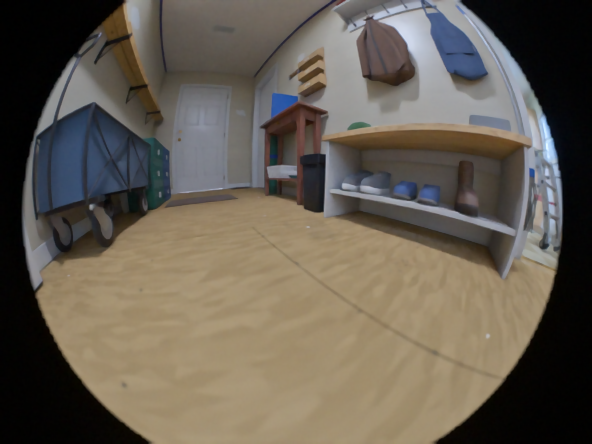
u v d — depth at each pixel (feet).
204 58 4.656
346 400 0.251
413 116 1.908
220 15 1.997
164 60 3.416
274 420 0.181
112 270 0.718
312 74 3.547
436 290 0.738
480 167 1.034
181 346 0.426
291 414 0.212
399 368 0.326
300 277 1.113
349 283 1.015
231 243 1.654
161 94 4.933
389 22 1.103
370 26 1.334
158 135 5.721
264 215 2.878
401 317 0.623
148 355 0.283
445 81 1.061
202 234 1.854
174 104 5.671
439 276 0.877
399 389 0.222
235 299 0.844
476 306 0.402
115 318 0.347
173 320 0.563
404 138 1.607
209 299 0.804
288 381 0.366
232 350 0.492
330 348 0.527
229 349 0.494
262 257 1.395
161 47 2.384
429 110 1.599
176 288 0.827
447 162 1.539
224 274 1.091
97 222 0.837
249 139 8.895
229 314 0.716
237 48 4.544
